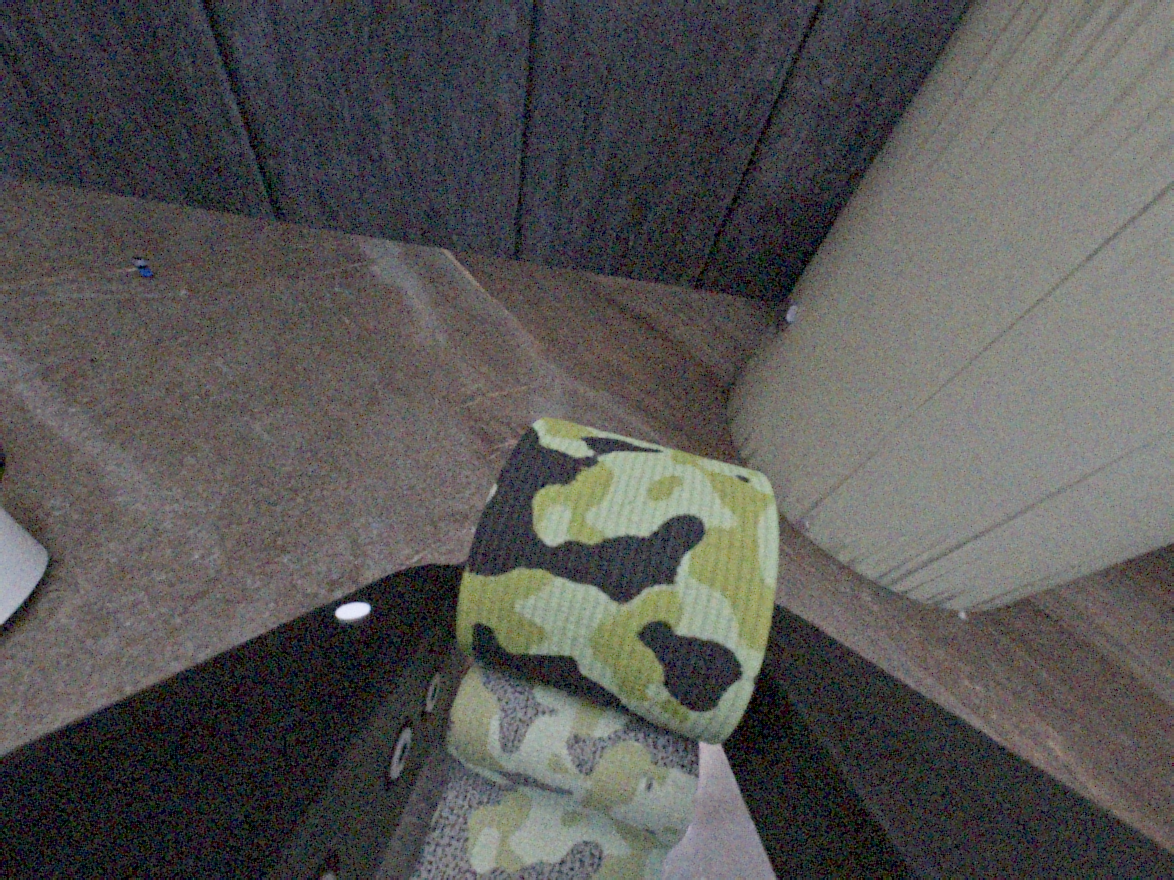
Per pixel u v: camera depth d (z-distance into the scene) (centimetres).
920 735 5.5
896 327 19.1
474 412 26.8
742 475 8.0
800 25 32.0
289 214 36.7
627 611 6.4
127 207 33.2
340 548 19.1
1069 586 28.6
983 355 16.8
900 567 23.4
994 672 22.6
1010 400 16.7
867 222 20.8
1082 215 13.8
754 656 6.1
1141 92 12.4
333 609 6.8
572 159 36.5
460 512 21.7
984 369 16.9
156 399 22.1
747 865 14.9
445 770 14.7
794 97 35.4
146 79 29.3
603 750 7.8
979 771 5.0
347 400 25.0
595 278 44.1
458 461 23.9
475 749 8.1
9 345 22.3
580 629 6.6
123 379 22.5
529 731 7.9
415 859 13.2
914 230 18.2
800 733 5.6
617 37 31.0
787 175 40.1
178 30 27.8
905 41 33.7
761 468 27.7
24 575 14.9
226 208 35.7
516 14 29.4
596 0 29.4
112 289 26.8
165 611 16.0
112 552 16.9
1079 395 15.4
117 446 19.9
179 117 31.0
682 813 7.4
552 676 7.2
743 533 6.8
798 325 25.1
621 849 8.5
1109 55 12.9
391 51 29.9
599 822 8.4
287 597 17.2
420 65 30.6
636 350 36.3
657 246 43.6
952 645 23.2
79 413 20.6
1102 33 13.0
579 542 6.7
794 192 41.4
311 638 6.0
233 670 5.2
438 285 36.0
